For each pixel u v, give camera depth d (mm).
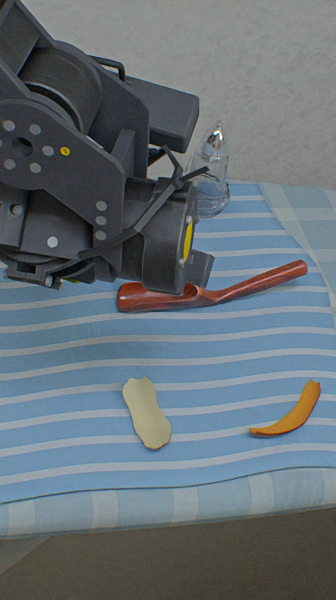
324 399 1031
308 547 1739
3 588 1634
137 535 1635
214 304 1086
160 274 789
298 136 1307
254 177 1326
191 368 1029
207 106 1257
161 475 942
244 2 1196
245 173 1320
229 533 1678
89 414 973
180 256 790
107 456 945
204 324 1070
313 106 1289
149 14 1179
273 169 1325
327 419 1016
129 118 806
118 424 971
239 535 1686
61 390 985
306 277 1138
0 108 737
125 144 798
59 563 1631
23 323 1030
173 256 782
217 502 946
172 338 1050
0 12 747
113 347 1030
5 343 1010
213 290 1092
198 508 942
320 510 1695
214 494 946
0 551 1251
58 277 863
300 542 1728
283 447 985
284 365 1052
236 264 1134
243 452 974
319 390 1021
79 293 1068
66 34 1171
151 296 1076
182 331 1058
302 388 1036
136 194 795
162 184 790
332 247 1181
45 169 755
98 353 1022
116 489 929
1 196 785
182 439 972
